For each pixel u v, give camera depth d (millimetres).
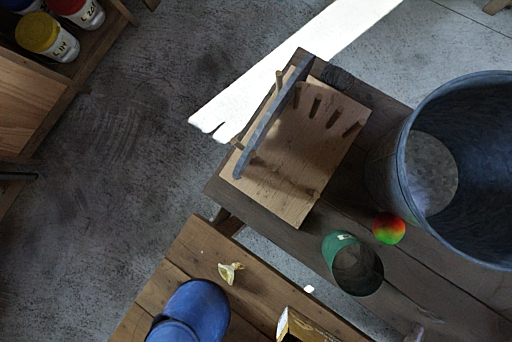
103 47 1547
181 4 1671
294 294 668
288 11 1591
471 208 599
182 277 701
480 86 454
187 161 1521
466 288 658
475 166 626
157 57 1635
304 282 1366
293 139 735
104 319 1440
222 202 749
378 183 576
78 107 1640
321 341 579
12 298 1508
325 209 718
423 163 698
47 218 1556
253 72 1558
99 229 1515
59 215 1551
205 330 549
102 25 1521
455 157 683
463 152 651
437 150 699
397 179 446
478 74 414
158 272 709
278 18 1591
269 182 725
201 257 704
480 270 661
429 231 390
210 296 628
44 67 1319
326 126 719
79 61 1502
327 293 1348
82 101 1643
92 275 1481
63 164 1595
